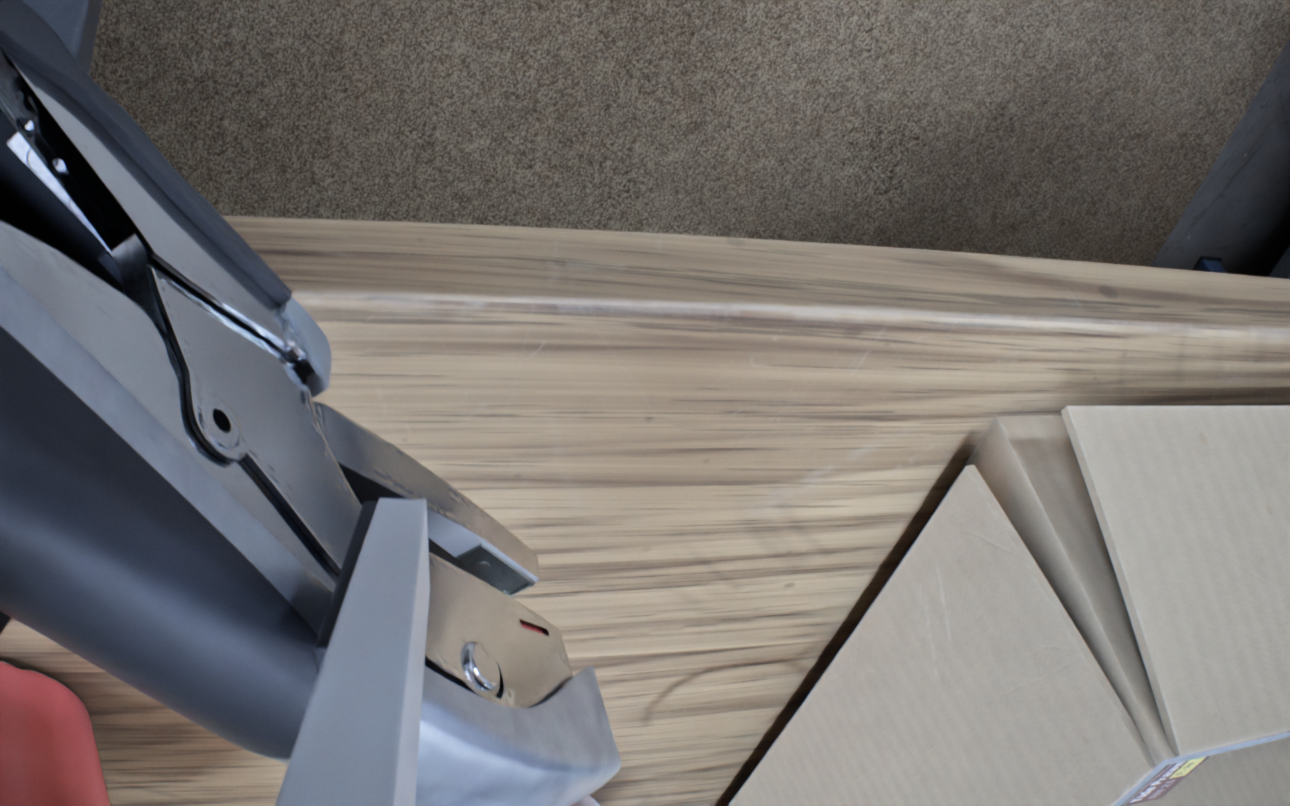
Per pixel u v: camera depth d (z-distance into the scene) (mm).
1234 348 389
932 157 1170
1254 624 337
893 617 410
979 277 362
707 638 444
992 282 362
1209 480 361
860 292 342
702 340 329
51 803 336
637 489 370
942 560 384
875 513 409
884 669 416
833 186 1171
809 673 483
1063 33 1090
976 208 1233
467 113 1022
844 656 437
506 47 984
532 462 350
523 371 323
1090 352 372
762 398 352
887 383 360
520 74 1006
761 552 410
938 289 352
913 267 357
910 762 406
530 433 341
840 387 356
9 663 368
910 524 419
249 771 448
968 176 1199
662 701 473
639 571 402
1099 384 385
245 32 918
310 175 1030
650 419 348
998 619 362
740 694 483
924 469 397
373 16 935
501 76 1003
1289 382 414
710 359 335
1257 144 1578
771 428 363
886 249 359
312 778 109
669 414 348
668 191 1132
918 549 395
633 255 328
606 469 360
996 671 364
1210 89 1179
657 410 346
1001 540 359
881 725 420
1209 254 1726
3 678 358
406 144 1031
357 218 1075
